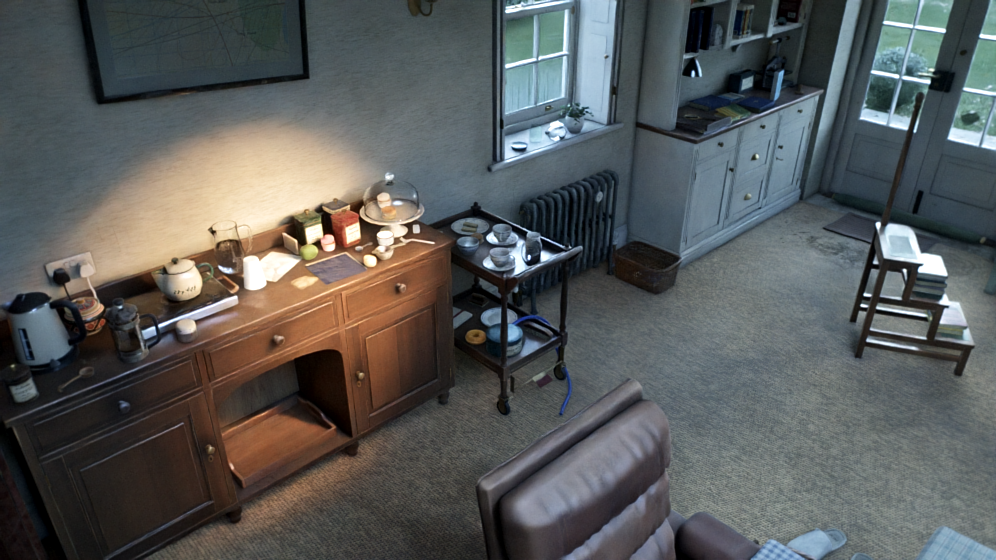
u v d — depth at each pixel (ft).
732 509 9.814
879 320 13.793
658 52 14.090
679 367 12.529
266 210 9.946
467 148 12.066
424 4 10.480
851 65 17.436
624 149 15.077
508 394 11.901
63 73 7.722
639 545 6.442
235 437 10.388
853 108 17.864
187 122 8.791
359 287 9.469
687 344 13.116
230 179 9.429
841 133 18.227
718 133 14.531
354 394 10.109
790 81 17.268
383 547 9.274
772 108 15.808
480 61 11.580
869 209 17.846
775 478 10.301
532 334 11.987
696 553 6.905
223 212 9.528
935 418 11.398
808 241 16.607
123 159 8.445
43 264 8.266
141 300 8.588
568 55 14.368
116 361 7.809
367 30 10.004
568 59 14.416
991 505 9.875
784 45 17.330
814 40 17.026
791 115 16.607
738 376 12.313
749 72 16.703
